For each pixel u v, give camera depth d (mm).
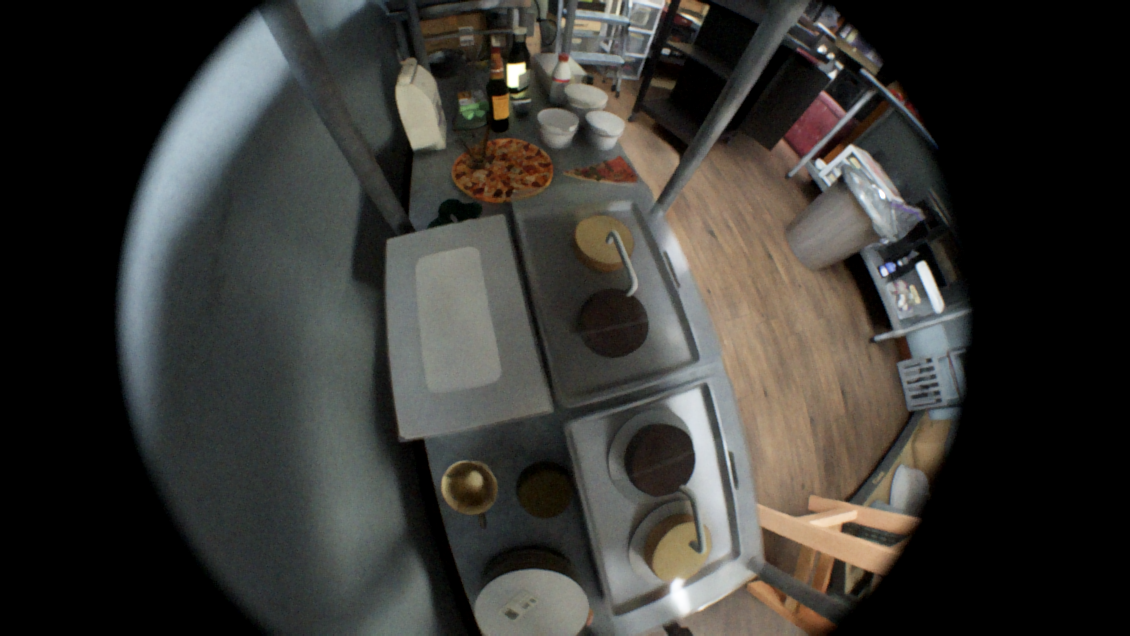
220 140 153
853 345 942
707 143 393
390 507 417
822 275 1066
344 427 370
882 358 940
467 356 369
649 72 965
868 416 814
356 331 484
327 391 351
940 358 650
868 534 426
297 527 197
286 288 292
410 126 574
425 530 512
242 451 167
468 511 342
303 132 313
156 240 98
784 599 430
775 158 1410
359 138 269
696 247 1007
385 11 590
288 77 241
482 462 438
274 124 239
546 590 308
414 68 476
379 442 467
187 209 128
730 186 1186
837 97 1083
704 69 944
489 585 305
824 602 182
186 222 129
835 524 463
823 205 835
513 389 359
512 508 418
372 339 548
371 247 604
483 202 625
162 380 99
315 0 230
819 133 1254
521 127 744
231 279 193
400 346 365
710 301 928
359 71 488
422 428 331
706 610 543
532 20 739
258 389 214
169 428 95
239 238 205
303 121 307
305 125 315
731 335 890
